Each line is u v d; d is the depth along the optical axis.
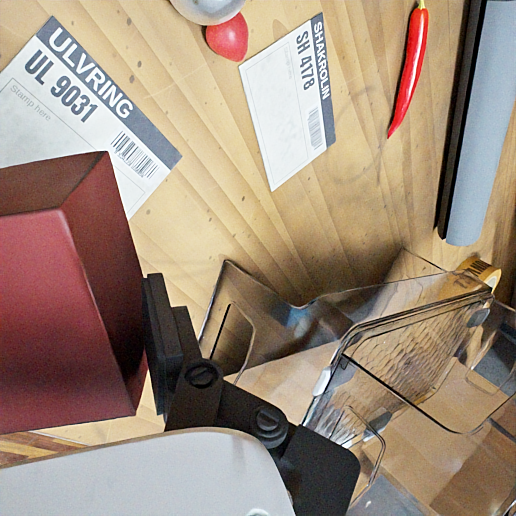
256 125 0.314
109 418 0.148
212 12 0.214
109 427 0.379
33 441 1.597
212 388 0.123
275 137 0.332
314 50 0.314
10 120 0.213
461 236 0.579
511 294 1.188
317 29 0.306
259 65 0.290
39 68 0.210
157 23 0.236
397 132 0.438
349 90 0.361
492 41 0.397
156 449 0.092
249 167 0.332
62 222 0.114
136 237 0.297
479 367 1.434
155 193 0.290
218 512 0.084
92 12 0.214
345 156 0.403
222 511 0.084
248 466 0.092
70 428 0.349
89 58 0.222
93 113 0.236
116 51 0.230
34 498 0.081
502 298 1.140
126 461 0.089
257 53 0.286
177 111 0.270
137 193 0.279
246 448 0.095
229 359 0.448
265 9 0.274
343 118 0.374
